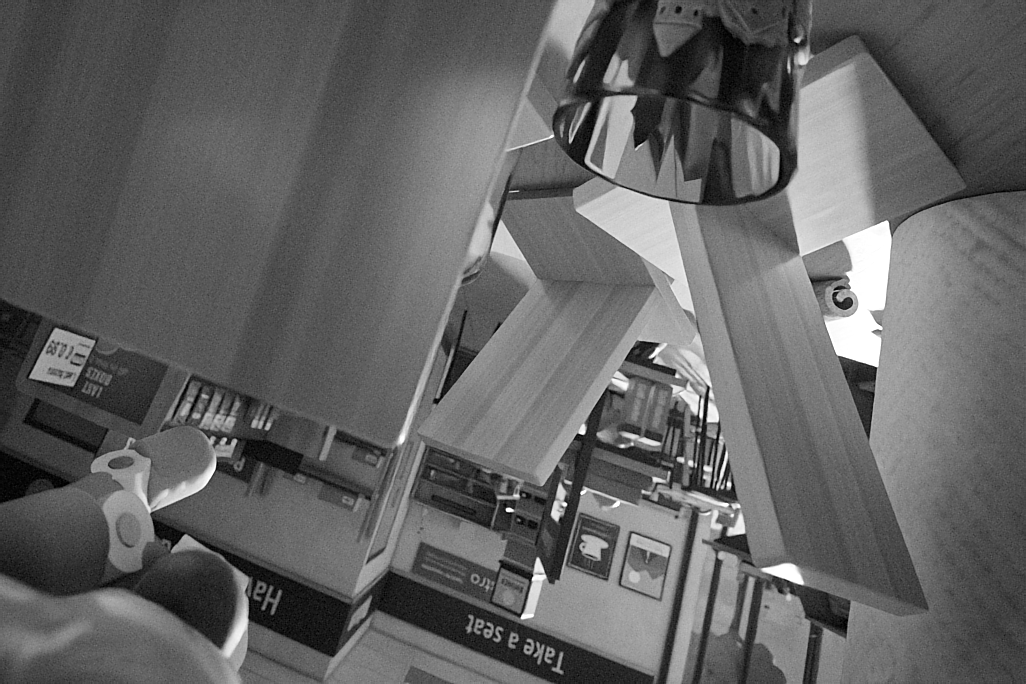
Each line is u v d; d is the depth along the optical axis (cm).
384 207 8.9
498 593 344.7
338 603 549.5
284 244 9.1
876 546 16.8
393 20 8.8
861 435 19.9
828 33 18.6
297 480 555.2
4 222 9.4
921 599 17.3
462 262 8.9
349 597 552.2
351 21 8.9
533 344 34.1
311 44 8.9
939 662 18.0
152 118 9.1
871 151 20.4
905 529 20.5
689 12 13.3
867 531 16.9
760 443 15.0
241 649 15.6
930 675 18.1
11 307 849.5
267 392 9.2
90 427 622.5
